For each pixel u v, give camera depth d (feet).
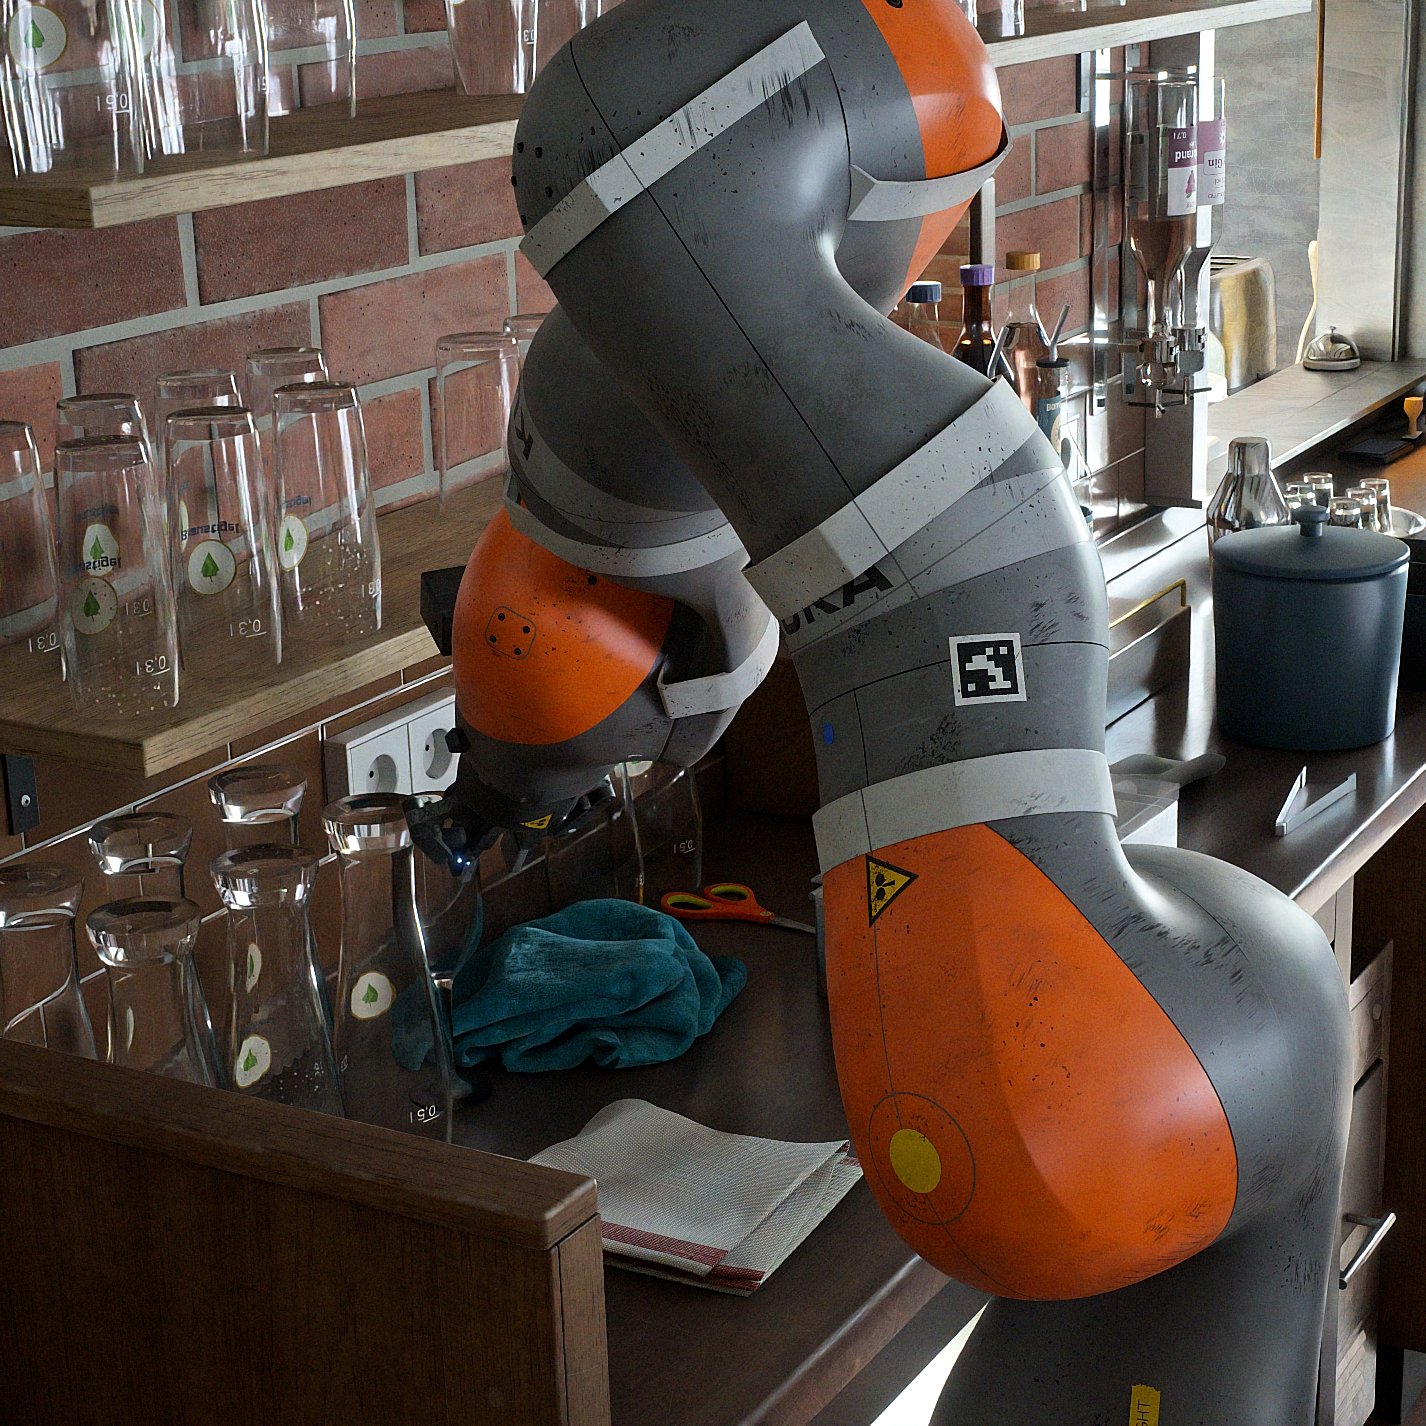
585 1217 4.482
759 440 3.670
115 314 5.853
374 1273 4.646
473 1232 4.456
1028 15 9.039
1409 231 13.749
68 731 5.080
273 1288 4.779
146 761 5.005
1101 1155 3.460
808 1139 6.107
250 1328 4.836
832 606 3.692
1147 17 8.687
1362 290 13.788
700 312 3.625
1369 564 8.449
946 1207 3.510
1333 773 8.415
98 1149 4.910
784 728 8.103
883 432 3.636
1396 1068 9.961
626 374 3.752
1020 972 3.483
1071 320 10.280
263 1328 4.819
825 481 3.654
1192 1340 3.818
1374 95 13.501
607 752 4.862
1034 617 3.637
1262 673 8.588
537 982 6.493
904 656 3.637
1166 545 11.240
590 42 3.678
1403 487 12.163
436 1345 4.618
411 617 5.770
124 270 5.861
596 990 6.476
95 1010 6.043
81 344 5.781
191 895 6.278
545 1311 4.438
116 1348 5.029
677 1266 5.479
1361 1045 9.374
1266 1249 3.813
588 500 4.283
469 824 5.483
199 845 6.282
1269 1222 3.784
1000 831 3.540
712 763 8.193
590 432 4.192
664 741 4.869
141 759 5.004
